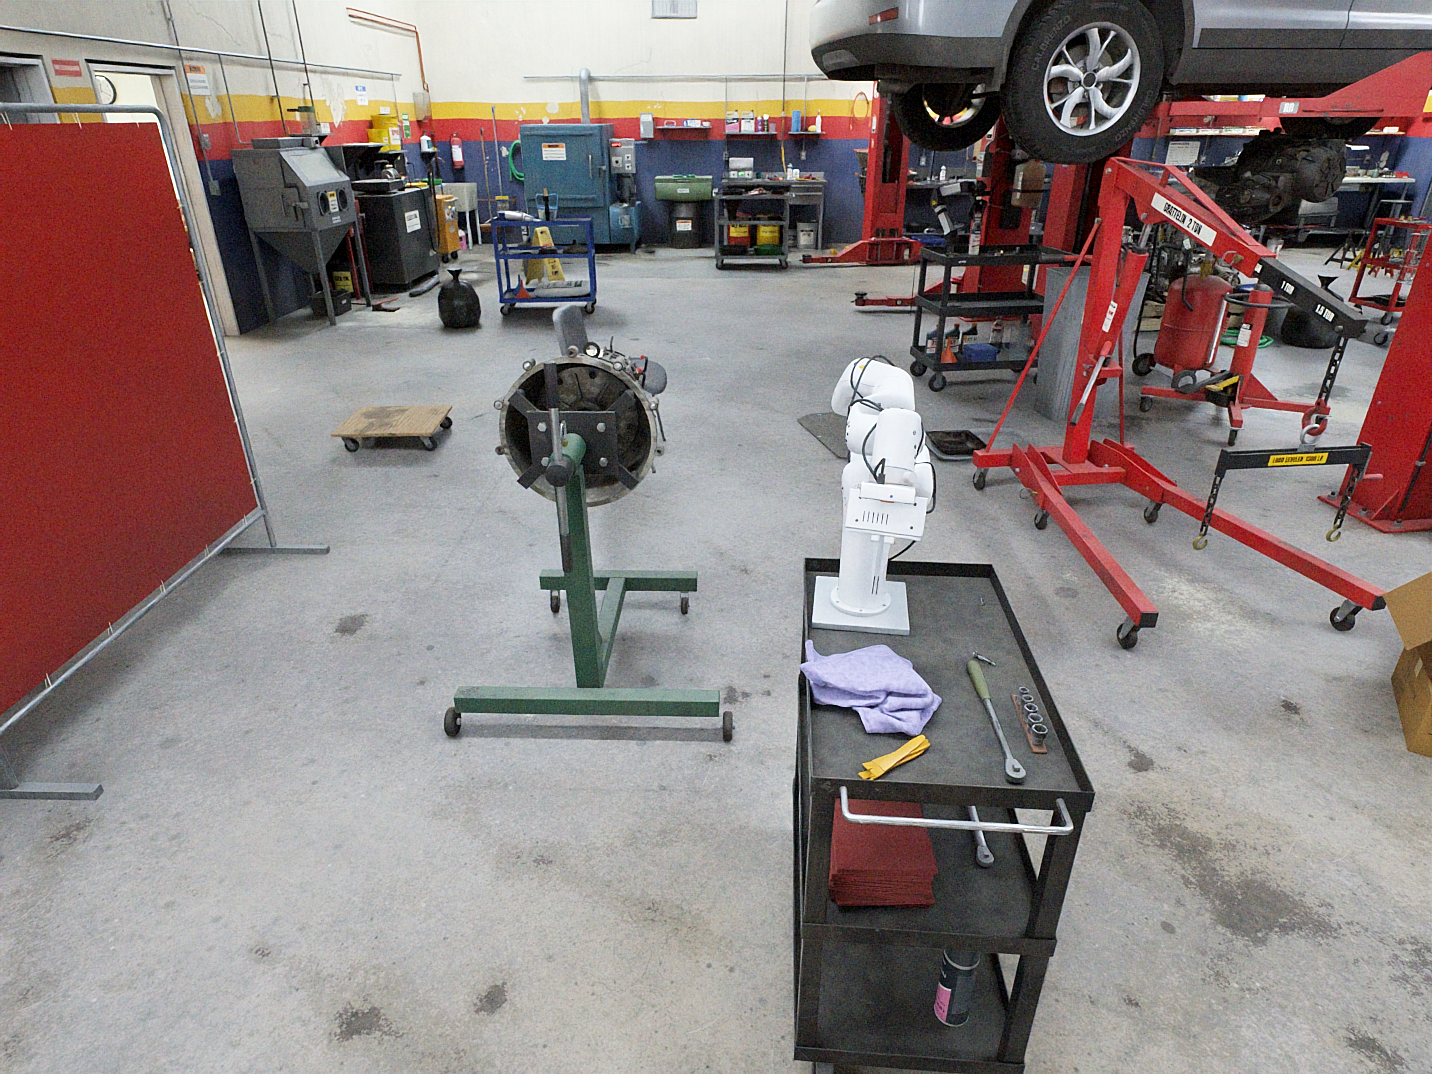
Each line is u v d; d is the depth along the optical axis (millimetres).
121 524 2819
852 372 1747
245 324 7603
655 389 4424
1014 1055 1543
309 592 3442
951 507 4150
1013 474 4525
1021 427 5200
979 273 7734
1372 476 2800
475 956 1946
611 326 7756
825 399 5733
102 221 2721
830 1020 1661
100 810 2364
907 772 1348
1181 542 3799
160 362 3001
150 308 2948
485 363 6619
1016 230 7604
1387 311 7522
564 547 2215
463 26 11570
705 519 4043
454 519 4058
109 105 2738
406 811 2354
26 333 2435
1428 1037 1764
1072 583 3473
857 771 1351
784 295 9038
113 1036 1781
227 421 3400
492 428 5239
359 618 3262
